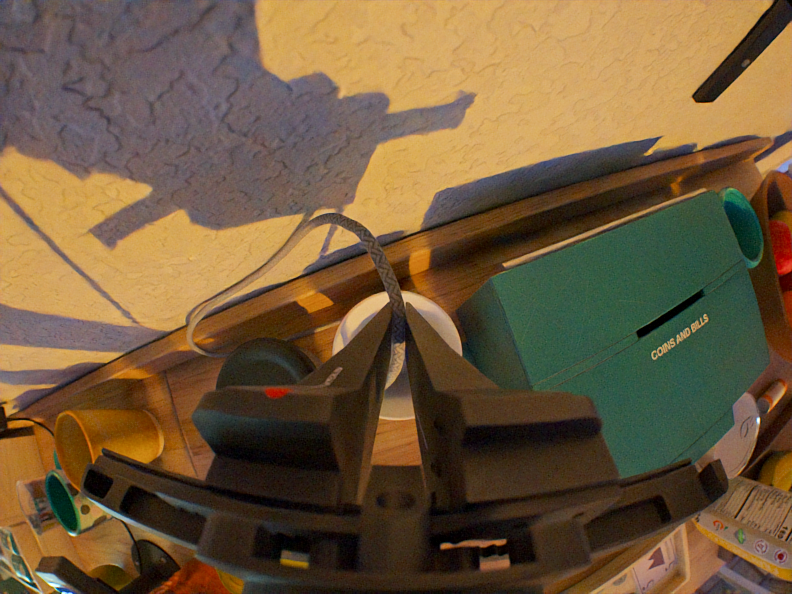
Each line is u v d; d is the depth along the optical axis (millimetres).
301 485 53
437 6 62
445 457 64
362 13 59
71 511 192
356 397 69
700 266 145
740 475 193
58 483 193
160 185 88
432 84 94
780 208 217
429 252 235
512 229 252
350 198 154
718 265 144
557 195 230
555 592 222
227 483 52
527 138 147
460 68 89
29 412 231
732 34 60
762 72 84
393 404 201
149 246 117
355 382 75
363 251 235
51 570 104
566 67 95
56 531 234
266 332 288
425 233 231
